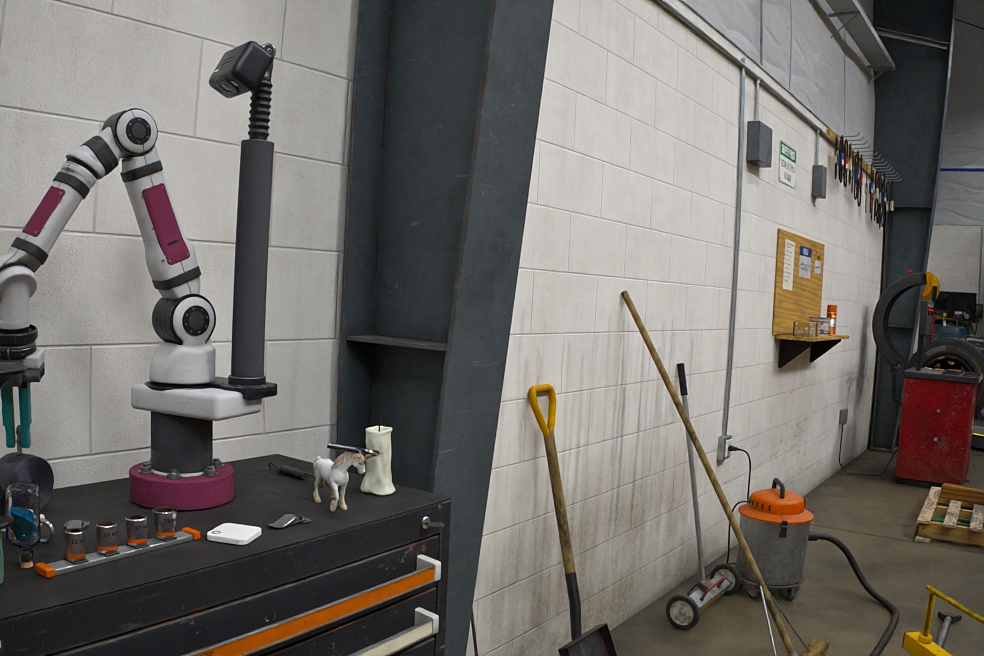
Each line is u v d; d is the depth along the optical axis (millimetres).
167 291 1197
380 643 1181
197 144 1517
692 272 3503
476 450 1760
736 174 3883
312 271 1785
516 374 2461
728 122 3759
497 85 1594
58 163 1292
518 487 2518
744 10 4298
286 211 1711
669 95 3203
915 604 3403
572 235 2663
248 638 969
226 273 1600
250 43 1148
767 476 4697
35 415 1294
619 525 3118
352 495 1346
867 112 7079
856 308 6467
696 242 3518
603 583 3053
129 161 1131
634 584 3285
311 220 1770
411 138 1813
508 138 1654
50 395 1315
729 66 3739
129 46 1374
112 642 849
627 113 2918
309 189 1758
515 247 1742
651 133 3088
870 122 7196
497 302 1725
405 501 1328
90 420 1380
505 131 1642
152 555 974
